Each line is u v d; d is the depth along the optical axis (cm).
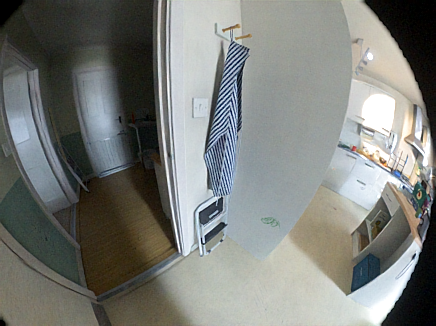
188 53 37.5
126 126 229.3
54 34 47.8
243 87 62.6
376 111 70.8
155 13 26.2
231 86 47.8
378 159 89.7
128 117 225.4
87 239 107.4
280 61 41.2
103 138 215.4
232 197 101.2
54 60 89.2
